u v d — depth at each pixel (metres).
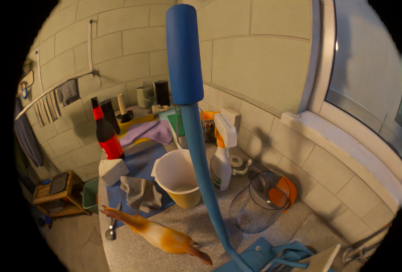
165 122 0.688
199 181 0.125
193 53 0.080
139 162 0.425
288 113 0.290
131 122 0.682
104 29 0.442
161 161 0.258
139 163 0.422
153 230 0.149
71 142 0.624
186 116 0.102
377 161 0.109
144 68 0.834
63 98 0.348
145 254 0.163
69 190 0.509
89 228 0.542
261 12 0.239
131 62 0.742
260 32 0.281
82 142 0.715
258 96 0.385
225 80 0.499
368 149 0.154
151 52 0.795
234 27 0.350
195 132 0.107
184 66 0.081
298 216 0.258
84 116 0.659
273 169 0.399
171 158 0.285
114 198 0.276
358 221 0.099
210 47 0.505
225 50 0.435
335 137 0.203
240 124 0.493
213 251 0.200
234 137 0.252
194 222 0.268
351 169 0.144
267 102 0.362
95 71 0.579
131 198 0.281
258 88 0.374
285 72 0.275
